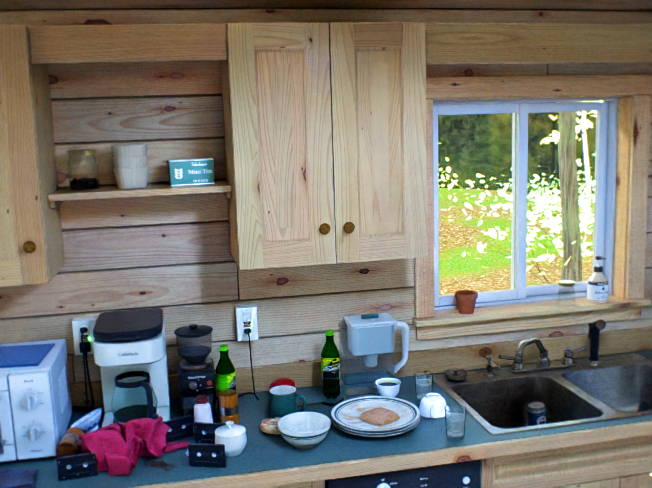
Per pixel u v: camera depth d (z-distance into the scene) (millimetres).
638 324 2790
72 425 2191
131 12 2243
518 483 2114
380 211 2172
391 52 2113
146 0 2115
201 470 1929
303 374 2518
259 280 2456
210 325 2444
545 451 2117
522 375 2563
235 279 2438
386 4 2336
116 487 1847
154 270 2378
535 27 2206
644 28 2282
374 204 2165
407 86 2130
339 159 2121
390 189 2168
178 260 2389
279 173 2092
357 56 2094
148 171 2210
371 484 1998
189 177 2232
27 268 1987
